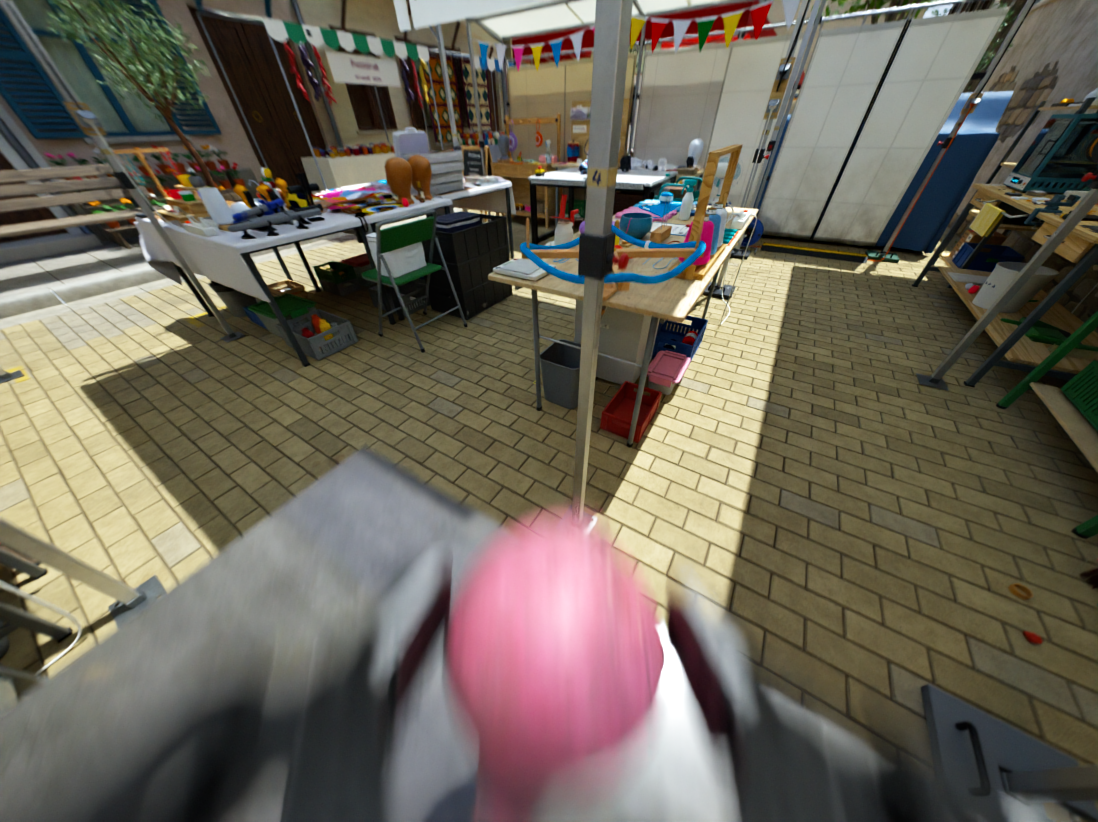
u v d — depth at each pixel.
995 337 1.956
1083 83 3.097
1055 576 1.124
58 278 3.293
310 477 1.502
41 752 0.266
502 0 2.449
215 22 4.628
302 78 5.558
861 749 0.063
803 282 3.182
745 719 0.062
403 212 2.403
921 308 2.699
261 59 5.101
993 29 2.647
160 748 0.052
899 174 3.283
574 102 4.352
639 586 0.107
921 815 0.051
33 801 0.246
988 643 0.988
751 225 3.808
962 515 1.300
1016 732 0.817
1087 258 1.484
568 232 1.509
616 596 0.097
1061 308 2.225
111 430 1.766
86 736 0.272
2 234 2.908
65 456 1.630
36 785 0.252
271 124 5.438
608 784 0.247
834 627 1.023
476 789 0.094
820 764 0.055
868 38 2.984
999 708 0.878
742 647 0.087
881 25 2.913
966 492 1.379
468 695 0.088
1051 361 1.584
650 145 4.252
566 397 1.774
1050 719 0.861
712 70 3.611
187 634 0.326
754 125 3.667
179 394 1.997
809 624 1.030
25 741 0.271
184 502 1.414
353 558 0.380
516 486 1.443
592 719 0.082
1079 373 1.530
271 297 1.926
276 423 1.785
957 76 2.838
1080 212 1.391
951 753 0.792
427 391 1.982
